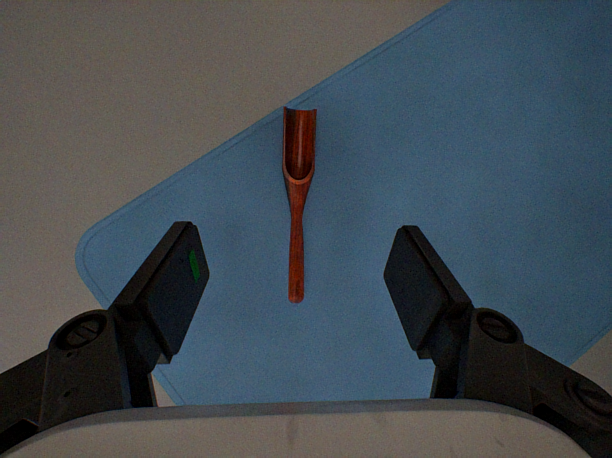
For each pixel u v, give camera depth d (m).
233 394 0.186
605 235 0.223
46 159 0.177
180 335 0.081
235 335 0.187
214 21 0.191
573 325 0.218
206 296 0.185
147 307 0.063
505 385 0.050
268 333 0.190
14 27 0.176
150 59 0.185
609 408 0.051
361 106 0.201
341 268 0.197
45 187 0.176
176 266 0.078
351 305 0.197
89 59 0.181
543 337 0.215
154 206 0.182
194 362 0.183
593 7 0.226
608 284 0.223
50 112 0.177
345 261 0.197
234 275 0.188
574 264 0.219
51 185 0.177
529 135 0.217
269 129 0.192
